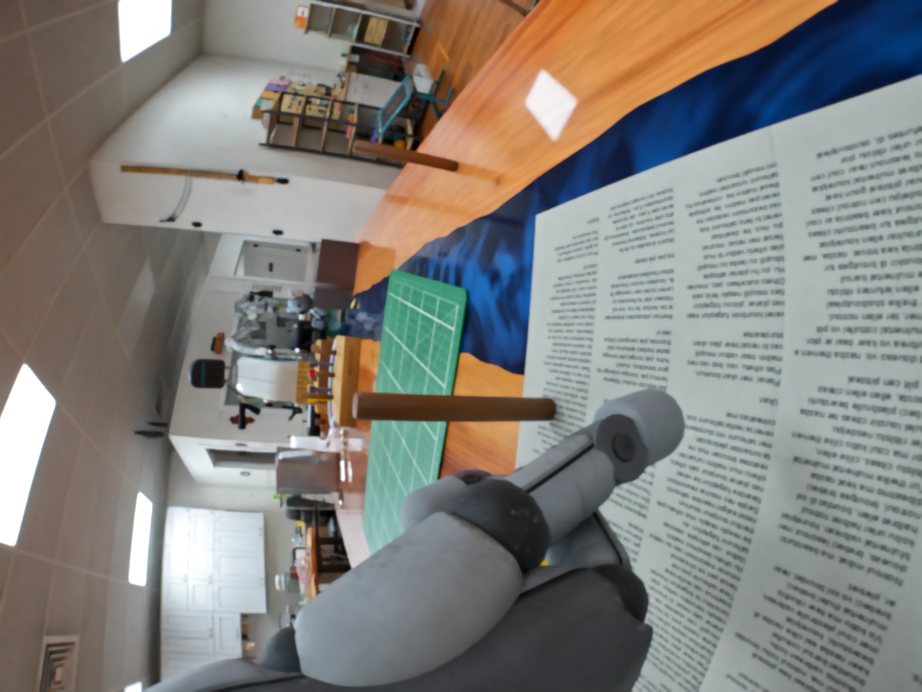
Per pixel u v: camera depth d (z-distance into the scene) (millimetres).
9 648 1387
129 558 3549
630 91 161
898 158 63
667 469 134
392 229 623
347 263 975
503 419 193
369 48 4545
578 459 70
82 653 2153
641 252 156
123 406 3778
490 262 291
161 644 3673
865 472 69
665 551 127
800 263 92
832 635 66
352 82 3953
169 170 2718
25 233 1804
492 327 280
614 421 76
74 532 2450
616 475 70
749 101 105
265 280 6138
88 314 2867
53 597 1960
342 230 3682
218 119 3321
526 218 247
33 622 1667
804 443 87
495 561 52
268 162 3121
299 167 3216
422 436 393
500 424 258
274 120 3336
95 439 3041
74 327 2625
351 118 3407
